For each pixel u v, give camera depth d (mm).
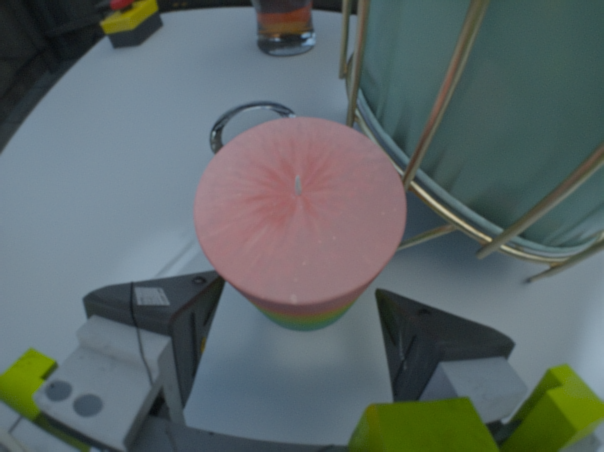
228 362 152
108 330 53
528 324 145
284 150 91
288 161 89
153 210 202
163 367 52
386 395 138
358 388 142
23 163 249
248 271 74
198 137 232
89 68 331
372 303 164
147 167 221
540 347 136
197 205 84
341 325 159
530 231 90
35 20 1452
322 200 82
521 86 54
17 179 237
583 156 52
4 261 188
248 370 150
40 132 272
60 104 295
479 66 61
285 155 90
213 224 81
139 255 186
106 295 60
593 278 150
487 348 56
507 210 89
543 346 136
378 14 90
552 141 57
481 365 55
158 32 352
